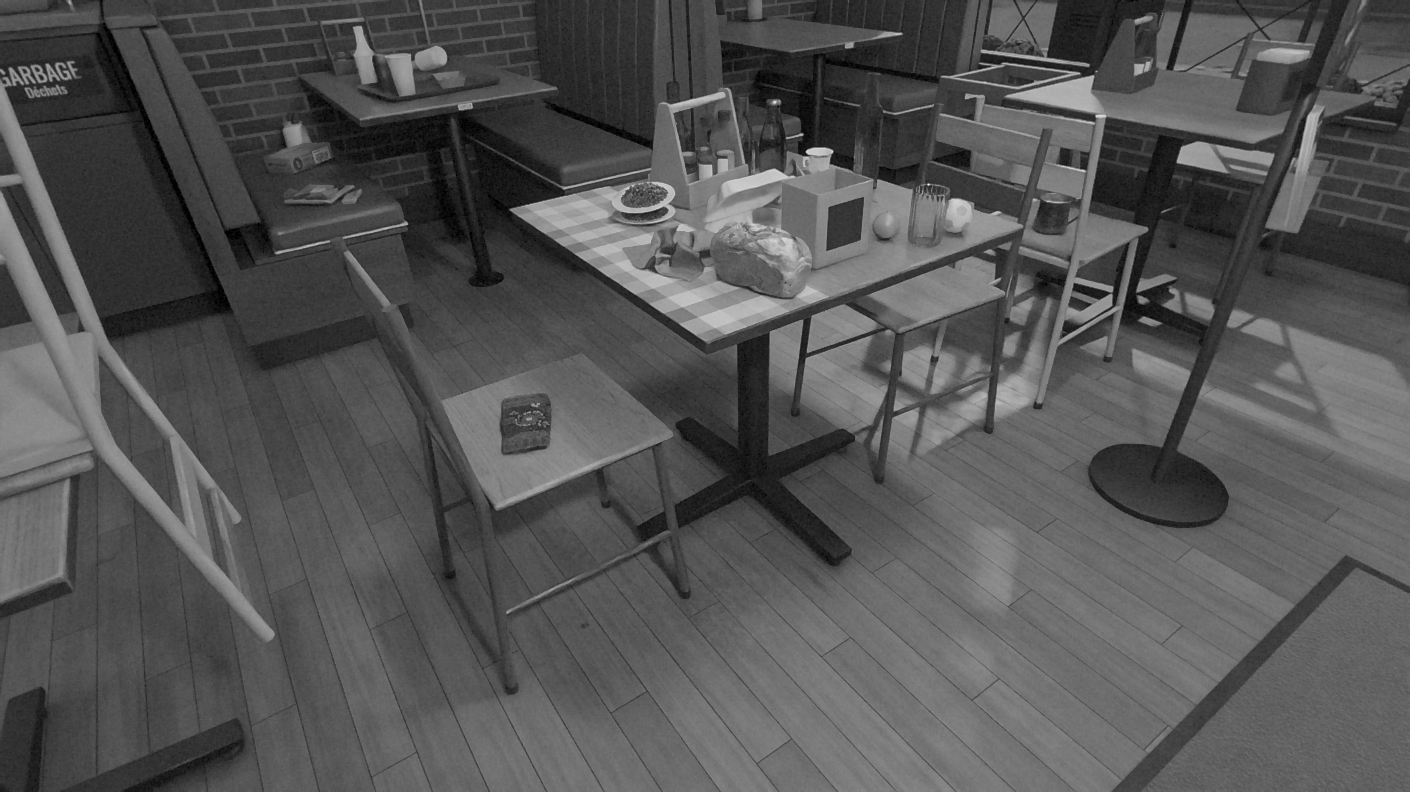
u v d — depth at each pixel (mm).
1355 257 2948
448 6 3436
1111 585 1661
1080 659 1503
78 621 1673
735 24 4131
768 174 1419
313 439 2235
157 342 2797
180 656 1583
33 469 870
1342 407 2197
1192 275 2984
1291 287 2866
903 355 2534
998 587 1667
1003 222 1473
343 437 2239
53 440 885
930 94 3872
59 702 1498
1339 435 2086
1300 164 1415
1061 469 2002
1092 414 2209
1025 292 2906
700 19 2945
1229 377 2352
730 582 1705
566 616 1639
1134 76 2346
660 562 1765
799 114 4411
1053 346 2142
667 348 2629
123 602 1716
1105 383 2347
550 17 3534
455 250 3475
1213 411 2202
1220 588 1643
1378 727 1353
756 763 1343
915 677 1480
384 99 2704
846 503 1917
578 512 1923
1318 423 2135
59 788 1347
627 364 2545
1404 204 2779
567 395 1536
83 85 2442
